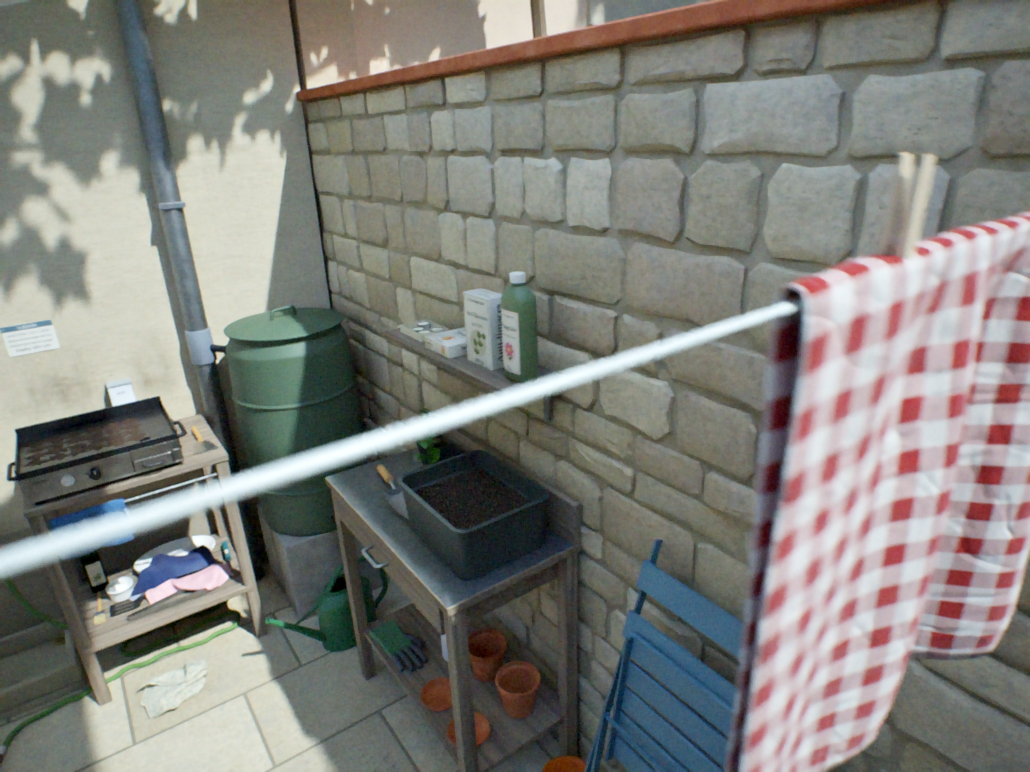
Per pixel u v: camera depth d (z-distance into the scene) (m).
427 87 1.709
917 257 0.285
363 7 2.522
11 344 2.135
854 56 0.844
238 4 2.250
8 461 2.224
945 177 0.794
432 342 1.713
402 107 1.863
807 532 0.295
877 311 0.272
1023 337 0.403
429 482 1.738
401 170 1.941
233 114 2.342
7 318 2.110
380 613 2.599
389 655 2.077
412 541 1.666
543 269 1.493
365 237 2.292
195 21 2.188
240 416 2.350
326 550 2.539
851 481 0.310
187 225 2.357
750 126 0.986
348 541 2.063
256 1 2.280
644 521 1.425
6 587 2.326
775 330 0.256
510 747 1.762
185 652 2.422
